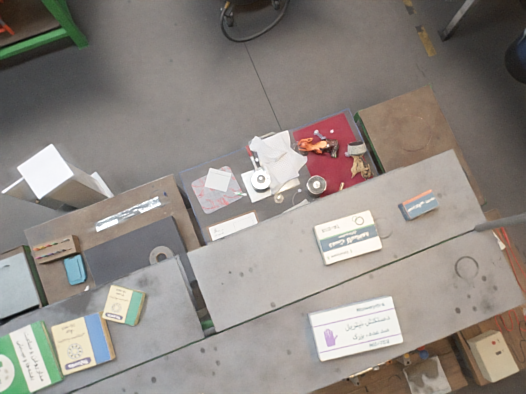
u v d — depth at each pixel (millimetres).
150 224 2112
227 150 3147
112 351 1334
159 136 3161
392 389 2158
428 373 2147
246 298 1375
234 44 3259
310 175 2225
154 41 3262
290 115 3184
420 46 3258
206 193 2210
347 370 1345
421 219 1410
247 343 1356
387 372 2169
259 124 3174
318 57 3245
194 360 1349
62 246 2109
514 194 3104
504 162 3136
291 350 1353
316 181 2082
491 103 3197
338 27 3278
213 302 1373
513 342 2112
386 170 2249
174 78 3222
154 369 1345
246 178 2210
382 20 3286
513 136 3162
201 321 1739
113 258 2089
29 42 3035
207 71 3230
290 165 2201
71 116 3182
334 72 3229
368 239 1361
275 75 3226
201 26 3279
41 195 2412
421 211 1363
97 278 2076
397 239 1401
